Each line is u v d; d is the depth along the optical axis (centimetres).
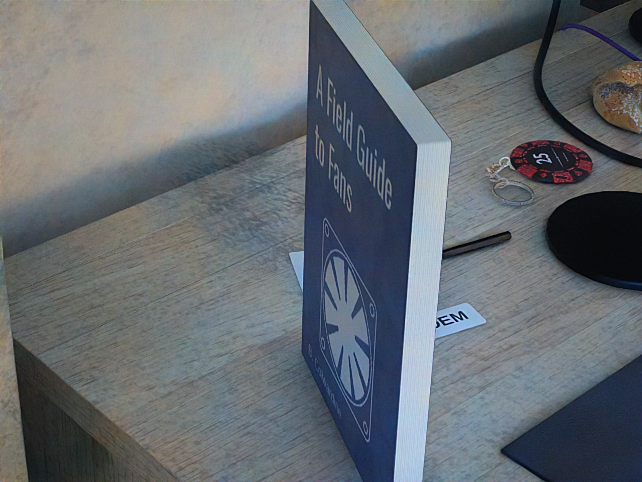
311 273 76.5
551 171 98.2
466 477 73.0
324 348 76.0
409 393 64.7
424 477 72.9
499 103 107.5
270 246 90.4
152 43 99.9
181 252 89.5
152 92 101.9
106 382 78.6
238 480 72.3
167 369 79.7
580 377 80.1
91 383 78.5
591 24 119.8
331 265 72.4
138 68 100.0
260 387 78.6
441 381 79.4
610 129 104.5
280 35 108.2
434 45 121.3
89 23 95.4
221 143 108.8
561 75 111.7
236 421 76.1
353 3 112.2
